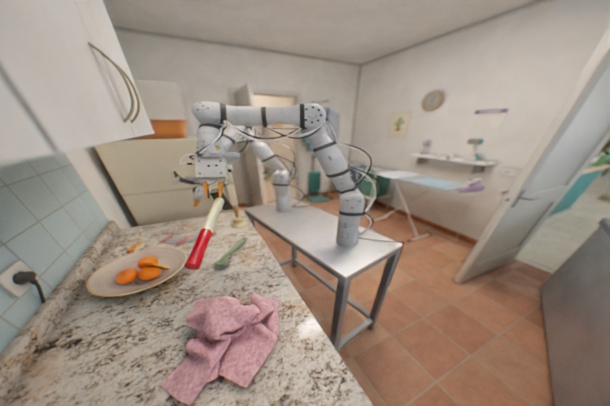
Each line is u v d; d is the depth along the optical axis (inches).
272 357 18.98
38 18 10.18
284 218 48.19
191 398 15.78
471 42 74.67
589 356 35.57
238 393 16.42
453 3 60.66
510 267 76.45
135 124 23.19
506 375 43.27
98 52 17.82
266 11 64.98
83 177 36.83
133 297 25.62
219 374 17.58
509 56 67.32
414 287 66.90
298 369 18.05
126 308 24.07
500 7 62.68
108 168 42.69
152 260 30.01
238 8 63.34
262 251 35.06
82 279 27.67
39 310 21.14
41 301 21.90
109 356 19.05
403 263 78.62
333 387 16.80
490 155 78.45
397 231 102.58
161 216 51.94
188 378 16.85
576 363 37.34
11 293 19.07
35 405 15.71
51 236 25.81
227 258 33.20
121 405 15.71
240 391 16.55
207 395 16.30
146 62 83.36
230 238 39.12
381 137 120.98
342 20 70.45
